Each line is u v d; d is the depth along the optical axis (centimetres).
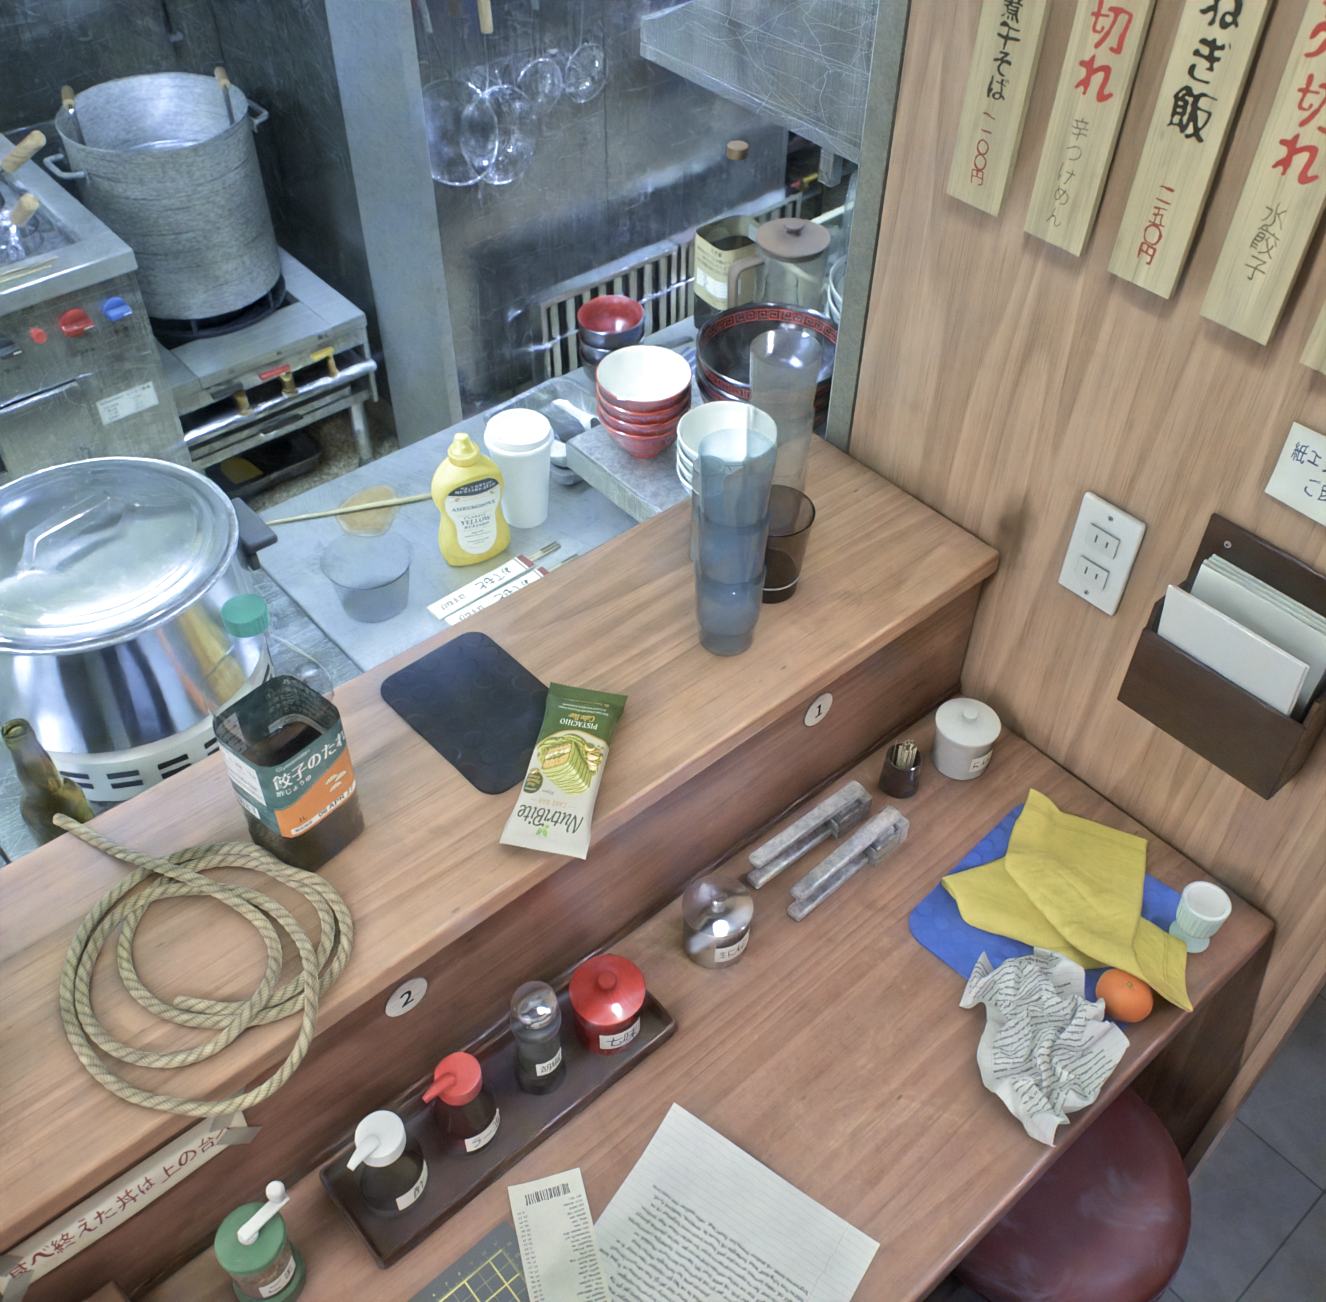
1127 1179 149.1
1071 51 110.0
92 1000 106.2
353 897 113.3
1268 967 145.7
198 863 114.3
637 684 131.2
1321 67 95.9
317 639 170.1
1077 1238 144.4
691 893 133.5
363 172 270.3
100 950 109.4
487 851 116.8
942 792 151.9
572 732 122.9
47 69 284.2
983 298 132.9
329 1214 117.7
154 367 255.6
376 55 245.2
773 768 140.9
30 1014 105.3
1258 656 118.6
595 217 320.5
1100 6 106.4
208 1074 102.0
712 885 134.0
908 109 129.5
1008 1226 145.2
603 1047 126.5
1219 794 139.4
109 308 242.1
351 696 129.4
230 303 282.2
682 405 169.5
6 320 232.1
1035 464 137.6
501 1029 130.2
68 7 280.4
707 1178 120.4
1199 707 127.3
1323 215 103.6
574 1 283.9
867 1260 115.8
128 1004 106.0
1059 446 134.1
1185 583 128.3
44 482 147.8
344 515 187.3
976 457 143.5
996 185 121.2
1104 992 130.9
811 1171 121.1
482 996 125.1
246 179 272.7
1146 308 119.3
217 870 115.0
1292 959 142.5
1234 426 118.0
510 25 276.6
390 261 279.5
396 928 111.2
